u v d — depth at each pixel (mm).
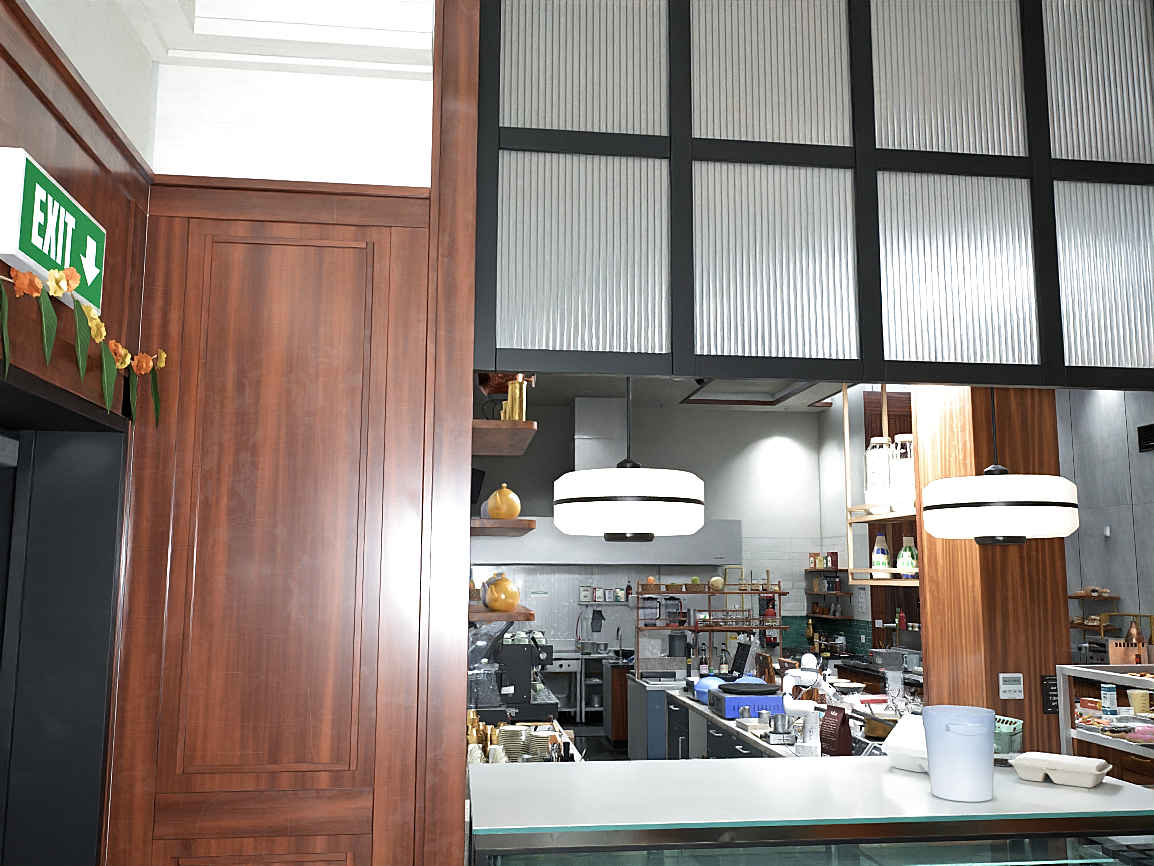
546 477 13840
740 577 13982
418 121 2288
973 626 4604
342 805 2059
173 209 2181
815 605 13888
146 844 2004
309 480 2149
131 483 2093
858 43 2597
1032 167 2614
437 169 2266
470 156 2353
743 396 13820
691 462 14123
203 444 2131
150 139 2215
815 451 14371
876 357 2486
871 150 2560
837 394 13934
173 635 2072
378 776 2075
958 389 4787
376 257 2232
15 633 1969
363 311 2212
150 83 2211
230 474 2130
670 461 14087
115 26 1982
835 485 13708
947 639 4844
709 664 9670
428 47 2197
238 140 2231
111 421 1981
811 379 2461
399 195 2236
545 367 2381
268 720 2073
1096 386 2551
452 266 2312
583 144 2468
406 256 2231
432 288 2228
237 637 2087
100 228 1787
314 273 2210
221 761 2051
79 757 1964
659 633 9697
